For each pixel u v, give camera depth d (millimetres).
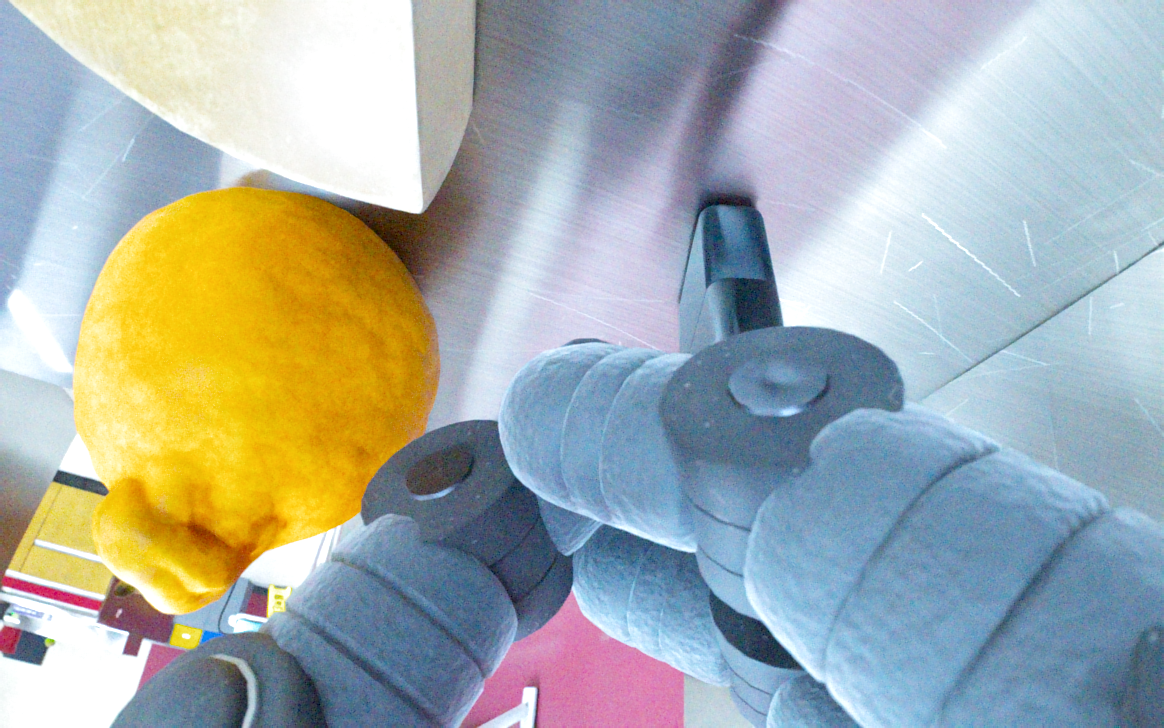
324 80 56
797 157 95
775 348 52
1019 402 127
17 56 77
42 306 141
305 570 4803
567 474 57
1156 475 92
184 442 70
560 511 74
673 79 84
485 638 61
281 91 57
